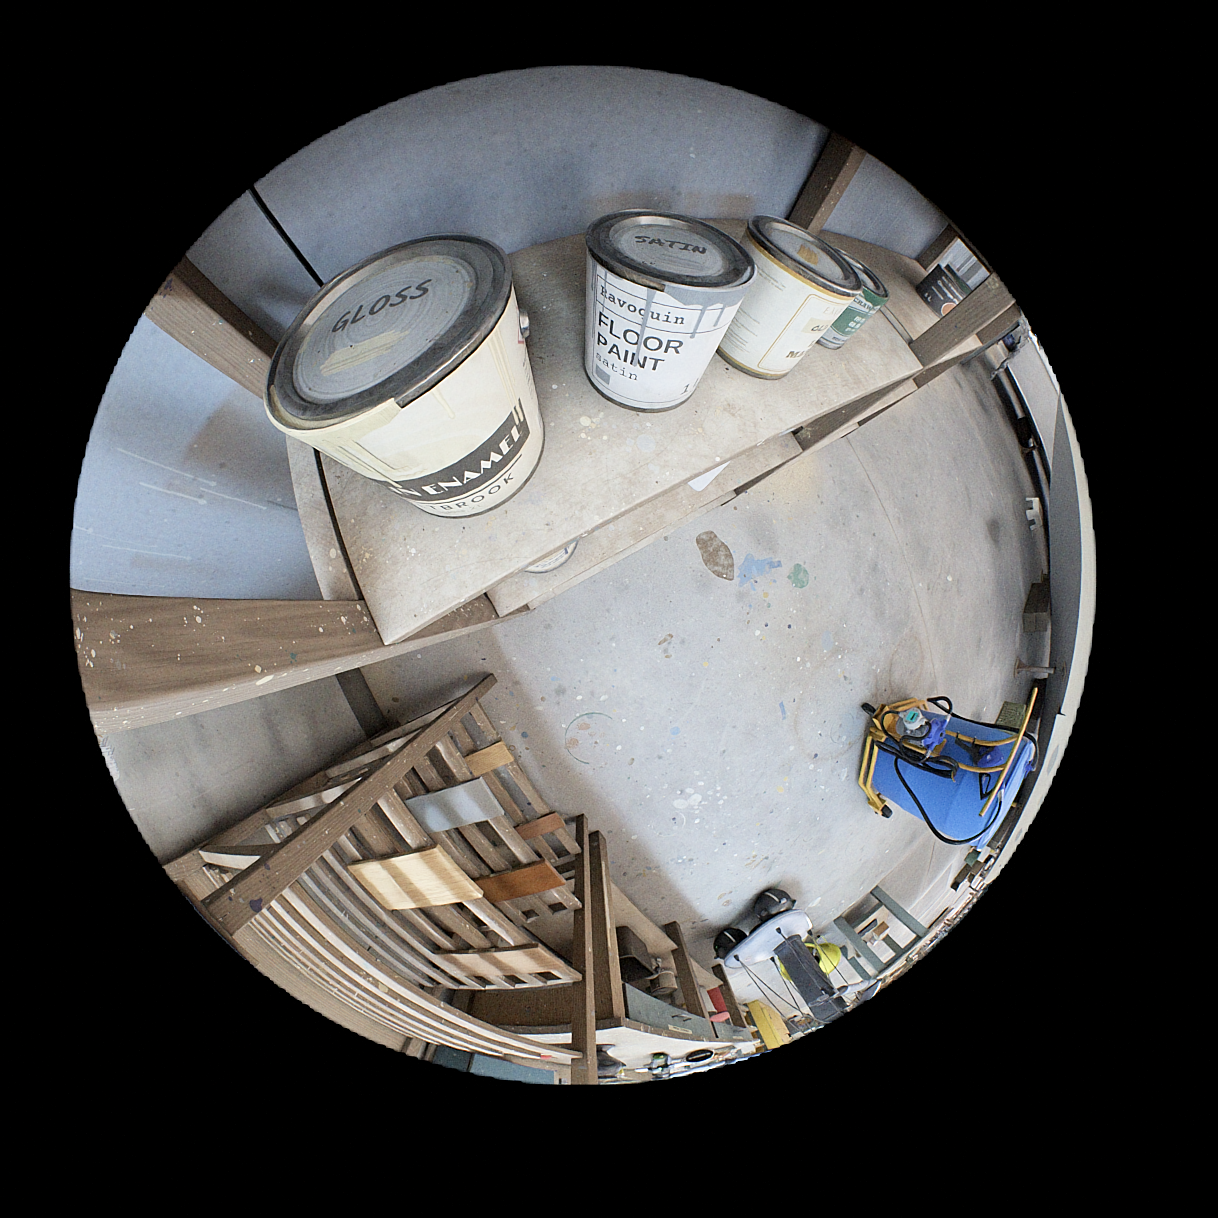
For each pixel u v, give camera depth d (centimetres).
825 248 13.3
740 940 89.3
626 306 14.7
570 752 114.2
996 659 116.6
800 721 115.2
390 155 8.1
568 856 89.8
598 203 24.1
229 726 46.3
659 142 14.4
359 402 9.4
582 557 64.5
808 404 25.6
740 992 94.0
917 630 118.4
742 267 12.4
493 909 39.5
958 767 52.6
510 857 109.7
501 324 10.7
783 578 119.9
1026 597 120.9
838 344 25.3
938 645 117.7
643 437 25.0
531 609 103.8
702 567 119.9
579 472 24.7
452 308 10.3
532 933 90.6
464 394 11.6
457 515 23.6
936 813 55.4
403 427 11.0
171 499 22.4
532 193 20.2
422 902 36.8
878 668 116.9
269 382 9.6
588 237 12.4
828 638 118.0
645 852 110.4
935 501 124.4
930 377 62.4
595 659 117.1
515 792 112.6
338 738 83.6
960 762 55.7
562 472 24.7
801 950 65.1
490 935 67.0
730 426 25.2
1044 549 126.5
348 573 24.1
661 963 85.7
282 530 50.5
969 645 117.6
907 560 121.2
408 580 24.0
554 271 26.7
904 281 29.9
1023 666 105.2
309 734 72.7
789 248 13.5
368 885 36.7
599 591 119.0
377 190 11.7
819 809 111.3
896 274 30.0
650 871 109.4
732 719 115.4
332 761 75.3
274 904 13.7
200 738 35.4
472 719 114.7
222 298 9.5
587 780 113.3
